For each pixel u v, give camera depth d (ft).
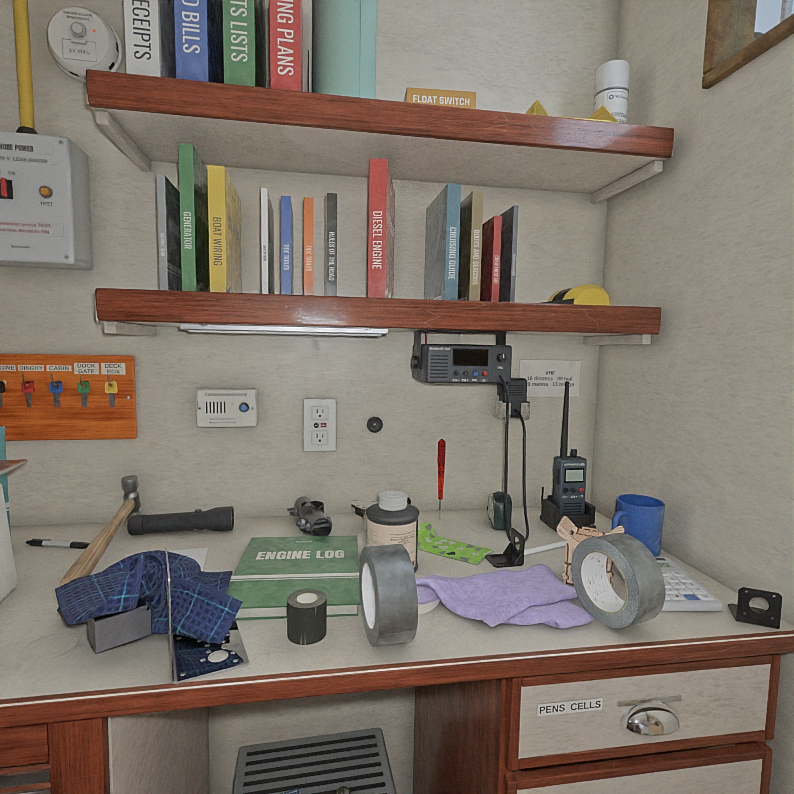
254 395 3.383
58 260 2.950
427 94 3.012
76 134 3.148
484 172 3.308
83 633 2.102
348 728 3.832
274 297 2.693
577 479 3.404
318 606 2.050
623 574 2.129
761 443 2.473
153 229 3.271
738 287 2.608
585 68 3.635
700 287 2.860
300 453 3.569
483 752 2.340
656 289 3.223
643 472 3.344
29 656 1.946
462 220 3.109
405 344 3.616
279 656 1.966
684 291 2.982
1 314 3.177
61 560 2.795
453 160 3.106
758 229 2.494
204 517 3.217
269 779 3.234
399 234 3.533
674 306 3.063
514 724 2.080
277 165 3.249
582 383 3.871
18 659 1.927
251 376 3.462
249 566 2.622
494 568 2.785
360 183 3.456
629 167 3.179
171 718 2.669
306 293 2.815
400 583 1.936
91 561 2.569
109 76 2.466
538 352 3.788
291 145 2.921
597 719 2.154
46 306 3.213
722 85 2.718
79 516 3.369
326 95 2.637
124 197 3.226
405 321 2.821
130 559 2.335
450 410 3.719
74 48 2.998
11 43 3.046
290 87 2.676
